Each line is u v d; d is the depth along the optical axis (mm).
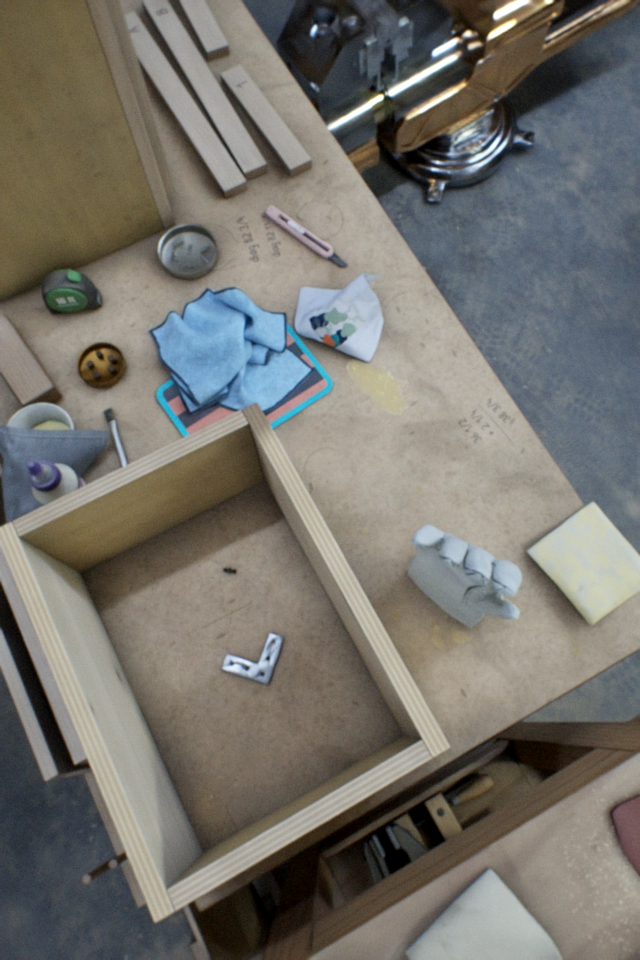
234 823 833
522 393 1793
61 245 1013
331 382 1005
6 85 777
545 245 1928
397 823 1277
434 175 1950
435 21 1526
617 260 1913
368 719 869
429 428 986
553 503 953
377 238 1083
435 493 957
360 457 973
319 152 1133
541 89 2095
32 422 964
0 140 829
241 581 921
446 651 893
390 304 1047
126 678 876
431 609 910
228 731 864
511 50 1729
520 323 1854
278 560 929
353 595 715
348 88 1548
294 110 1159
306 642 897
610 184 1990
